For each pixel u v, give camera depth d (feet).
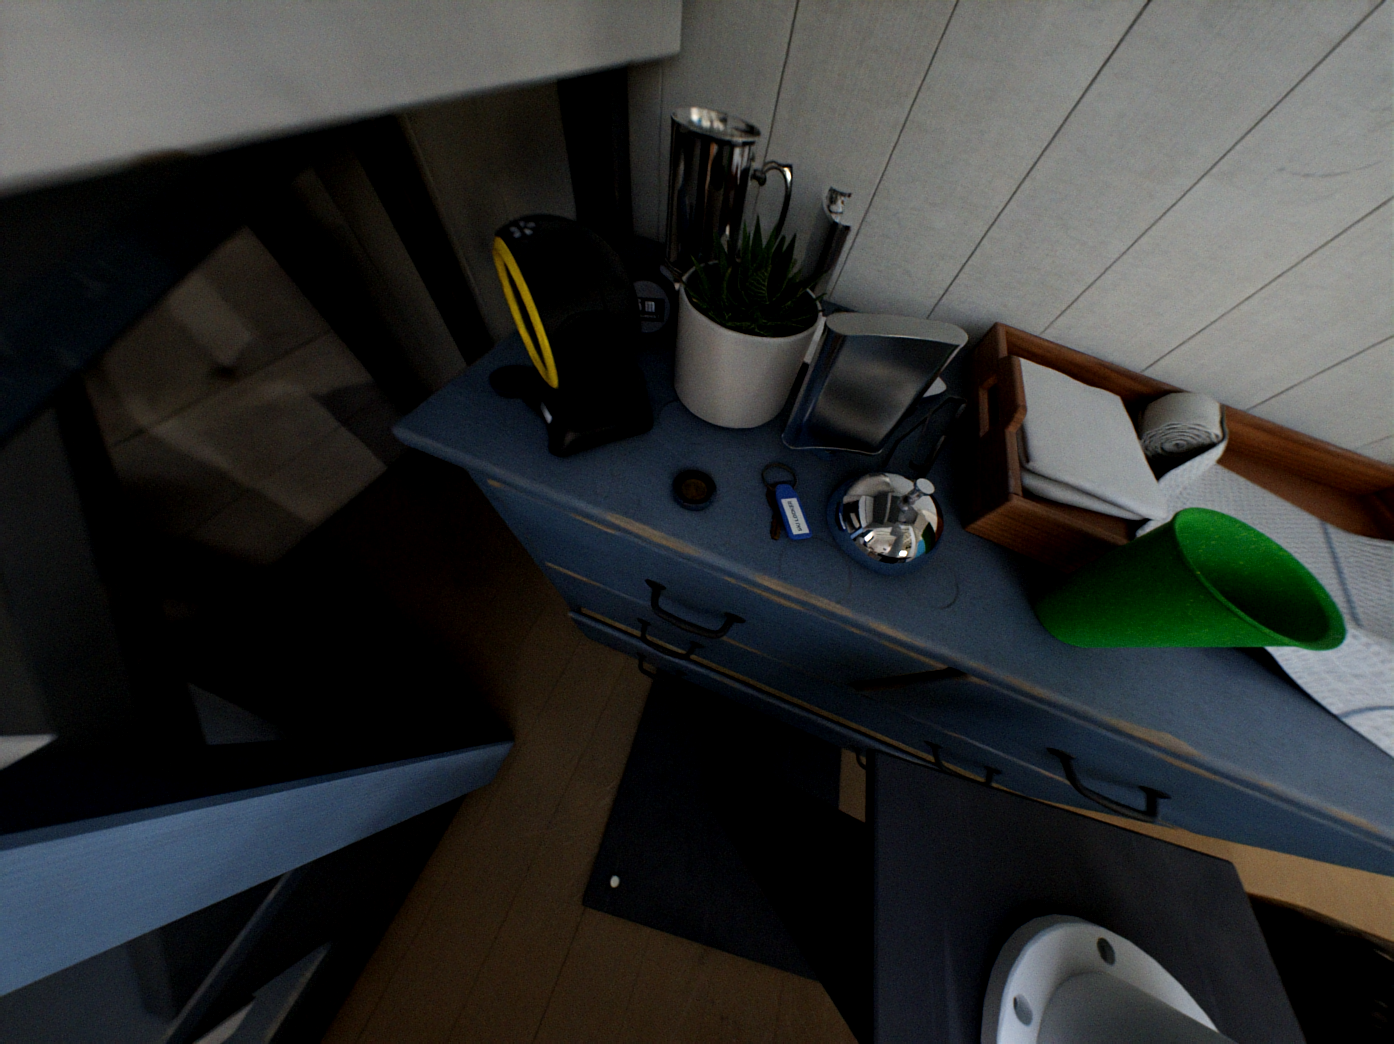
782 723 2.926
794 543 0.913
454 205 1.939
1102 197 1.140
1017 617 0.898
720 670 2.160
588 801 2.527
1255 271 1.151
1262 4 0.833
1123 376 1.348
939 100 1.102
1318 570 1.104
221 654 2.651
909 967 0.518
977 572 0.951
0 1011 1.010
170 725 0.878
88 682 0.873
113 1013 1.035
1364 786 0.803
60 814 0.627
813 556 0.902
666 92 1.301
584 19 0.768
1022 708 0.971
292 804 1.016
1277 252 1.106
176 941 0.962
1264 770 0.788
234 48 0.388
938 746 1.717
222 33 0.378
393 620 2.936
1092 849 0.628
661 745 2.725
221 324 2.242
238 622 2.770
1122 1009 0.458
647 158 1.476
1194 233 1.134
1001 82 1.039
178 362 2.141
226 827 0.863
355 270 2.608
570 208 1.737
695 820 2.524
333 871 1.451
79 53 0.317
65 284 0.644
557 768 2.596
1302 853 1.111
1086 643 0.829
